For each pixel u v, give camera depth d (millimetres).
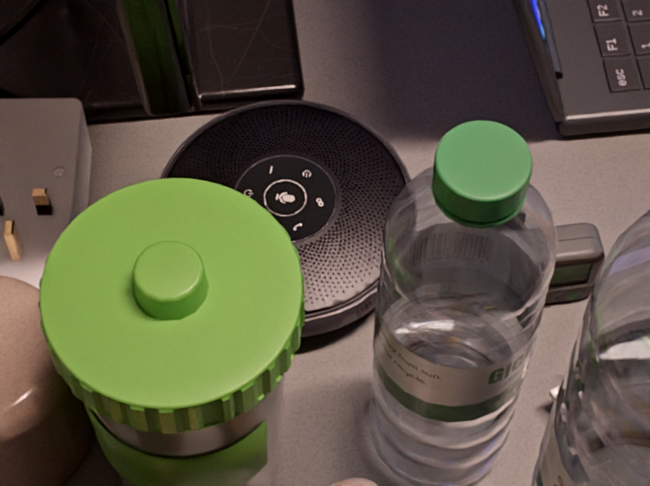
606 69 796
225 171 740
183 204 592
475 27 832
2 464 653
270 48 806
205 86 794
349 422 716
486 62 820
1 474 661
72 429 674
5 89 793
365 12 836
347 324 722
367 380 727
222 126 758
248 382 556
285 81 796
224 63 802
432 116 803
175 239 584
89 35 810
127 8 557
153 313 566
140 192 595
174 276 560
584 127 785
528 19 704
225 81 796
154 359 559
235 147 748
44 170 734
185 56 587
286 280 576
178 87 602
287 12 819
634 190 780
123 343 562
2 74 797
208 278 576
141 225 587
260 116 760
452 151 521
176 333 565
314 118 760
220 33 811
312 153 745
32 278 704
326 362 732
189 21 612
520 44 826
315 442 711
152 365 558
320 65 819
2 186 730
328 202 730
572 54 802
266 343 563
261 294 573
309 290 711
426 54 823
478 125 527
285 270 578
